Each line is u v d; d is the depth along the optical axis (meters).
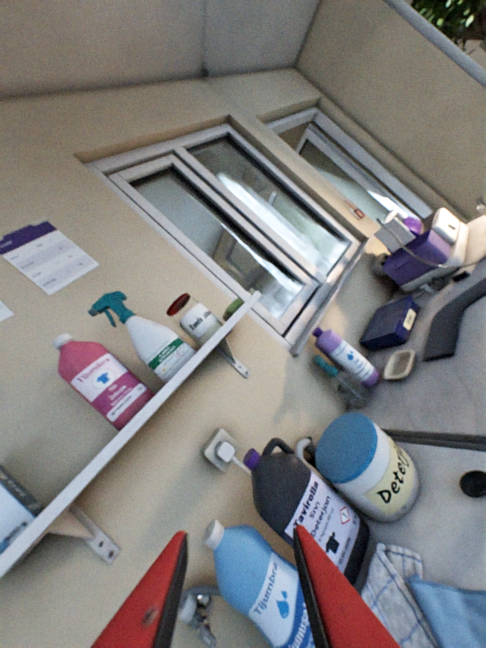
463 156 1.654
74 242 0.656
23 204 0.650
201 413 0.588
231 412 0.614
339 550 0.405
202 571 0.469
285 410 0.669
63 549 0.418
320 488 0.433
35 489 0.436
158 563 0.084
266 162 1.250
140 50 0.983
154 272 0.705
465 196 1.775
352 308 0.950
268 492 0.413
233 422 0.606
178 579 0.082
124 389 0.442
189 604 0.410
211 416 0.593
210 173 1.050
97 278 0.637
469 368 0.507
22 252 0.597
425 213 1.889
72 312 0.580
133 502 0.475
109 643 0.063
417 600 0.314
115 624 0.067
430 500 0.399
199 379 0.620
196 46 1.155
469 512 0.351
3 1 0.654
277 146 1.282
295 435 0.649
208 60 1.259
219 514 0.516
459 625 0.281
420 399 0.547
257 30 1.371
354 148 1.896
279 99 1.546
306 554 0.085
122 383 0.446
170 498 0.498
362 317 0.949
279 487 0.415
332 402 0.734
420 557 0.358
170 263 0.737
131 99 1.006
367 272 1.090
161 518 0.480
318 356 0.706
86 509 0.448
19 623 0.372
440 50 1.464
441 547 0.347
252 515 0.537
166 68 1.117
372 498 0.414
